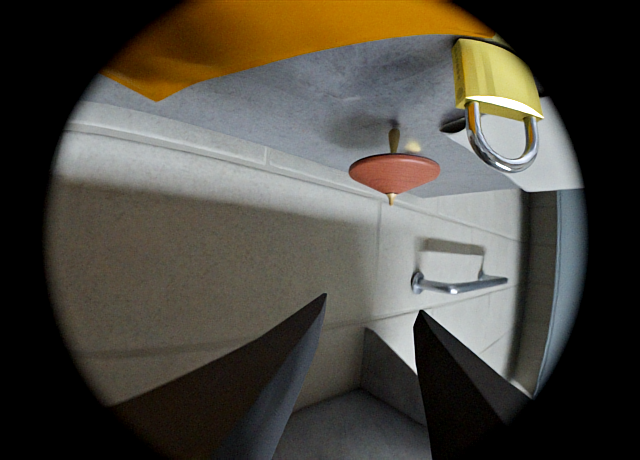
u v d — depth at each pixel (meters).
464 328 0.676
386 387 0.356
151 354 0.227
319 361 0.353
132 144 0.214
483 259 0.755
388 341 0.451
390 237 0.450
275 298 0.310
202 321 0.257
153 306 0.228
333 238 0.366
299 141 0.262
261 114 0.209
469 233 0.675
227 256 0.273
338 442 0.266
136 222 0.219
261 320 0.299
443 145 0.239
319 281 0.352
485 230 0.766
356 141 0.251
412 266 0.496
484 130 0.184
